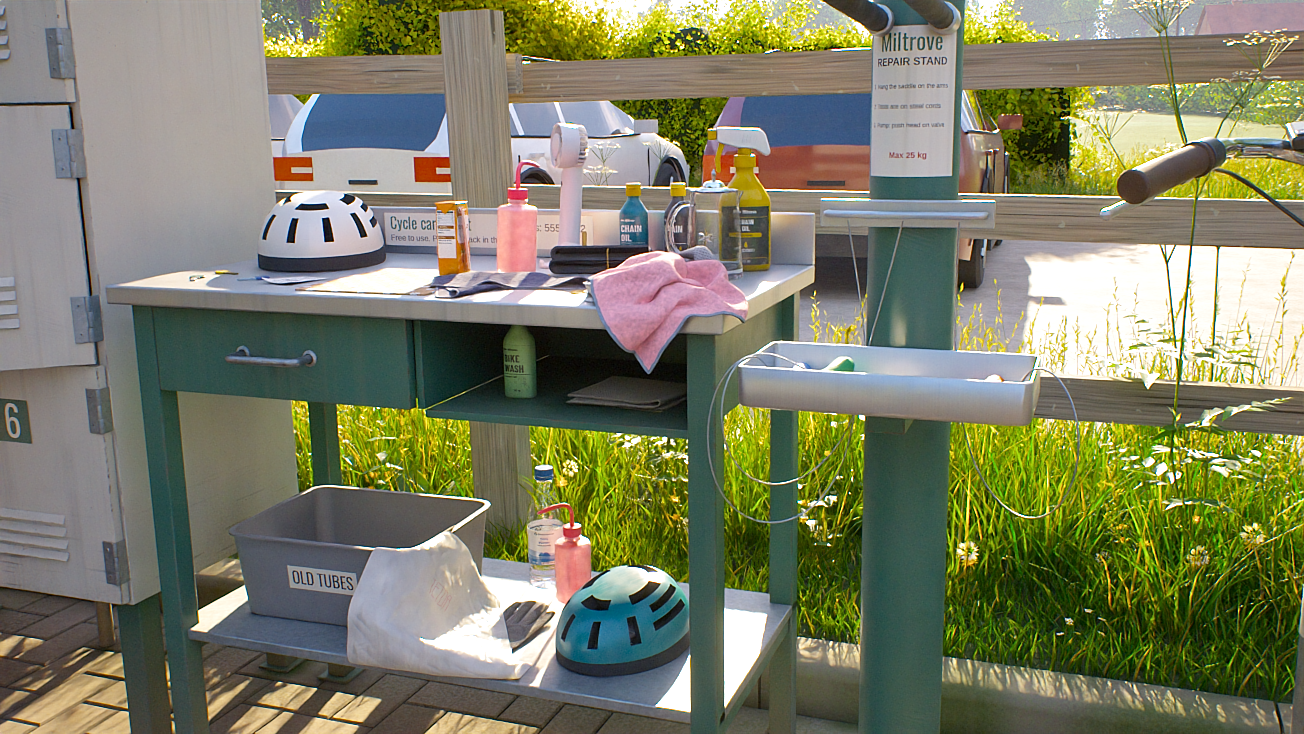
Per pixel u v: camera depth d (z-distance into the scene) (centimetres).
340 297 171.6
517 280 178.0
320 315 176.8
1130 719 205.8
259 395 183.5
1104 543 267.1
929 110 130.3
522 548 277.1
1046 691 213.0
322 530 226.0
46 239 189.7
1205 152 118.2
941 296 135.2
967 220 130.2
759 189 189.0
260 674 245.8
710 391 157.9
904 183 132.4
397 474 306.8
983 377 132.7
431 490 307.1
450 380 182.0
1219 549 246.1
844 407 123.7
